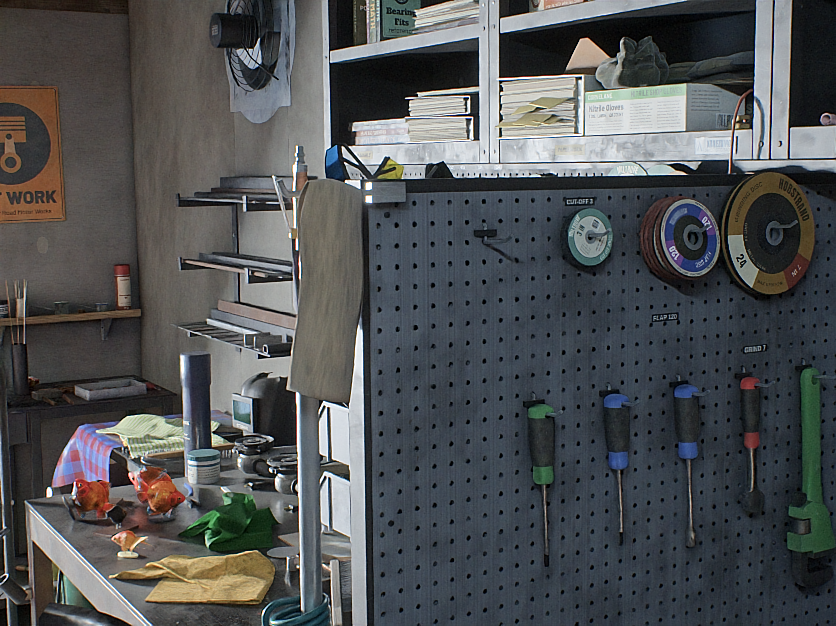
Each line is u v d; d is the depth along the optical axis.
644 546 1.718
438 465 1.524
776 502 1.849
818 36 1.730
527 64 2.336
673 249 1.623
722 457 1.780
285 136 3.896
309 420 1.433
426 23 2.554
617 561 1.695
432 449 1.517
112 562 2.619
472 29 2.348
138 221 5.253
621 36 2.427
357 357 1.466
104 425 4.249
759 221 1.736
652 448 1.708
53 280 5.123
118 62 5.175
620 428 1.628
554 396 1.609
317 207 1.348
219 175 4.408
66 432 5.214
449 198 1.494
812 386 1.828
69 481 4.263
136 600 2.387
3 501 3.664
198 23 4.483
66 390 4.887
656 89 1.896
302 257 1.357
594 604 1.680
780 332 1.818
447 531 1.541
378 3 2.758
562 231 1.576
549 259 1.585
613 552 1.689
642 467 1.701
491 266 1.536
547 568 1.631
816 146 1.648
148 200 5.118
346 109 2.936
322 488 1.607
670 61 2.311
